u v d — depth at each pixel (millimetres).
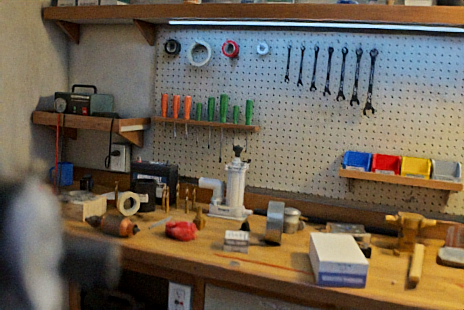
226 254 1338
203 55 1834
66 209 1561
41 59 1954
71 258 302
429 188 1579
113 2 1844
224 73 1811
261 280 1204
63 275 303
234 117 1768
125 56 1995
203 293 1314
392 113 1597
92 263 303
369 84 1594
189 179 1947
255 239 1490
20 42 1832
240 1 1683
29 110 1926
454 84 1511
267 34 1729
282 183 1775
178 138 1917
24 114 1902
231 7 1605
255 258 1321
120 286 2133
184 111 1847
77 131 2136
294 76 1710
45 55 1973
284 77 1725
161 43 1897
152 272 1370
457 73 1504
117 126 1775
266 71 1748
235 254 1343
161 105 1883
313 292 1156
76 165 2161
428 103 1549
